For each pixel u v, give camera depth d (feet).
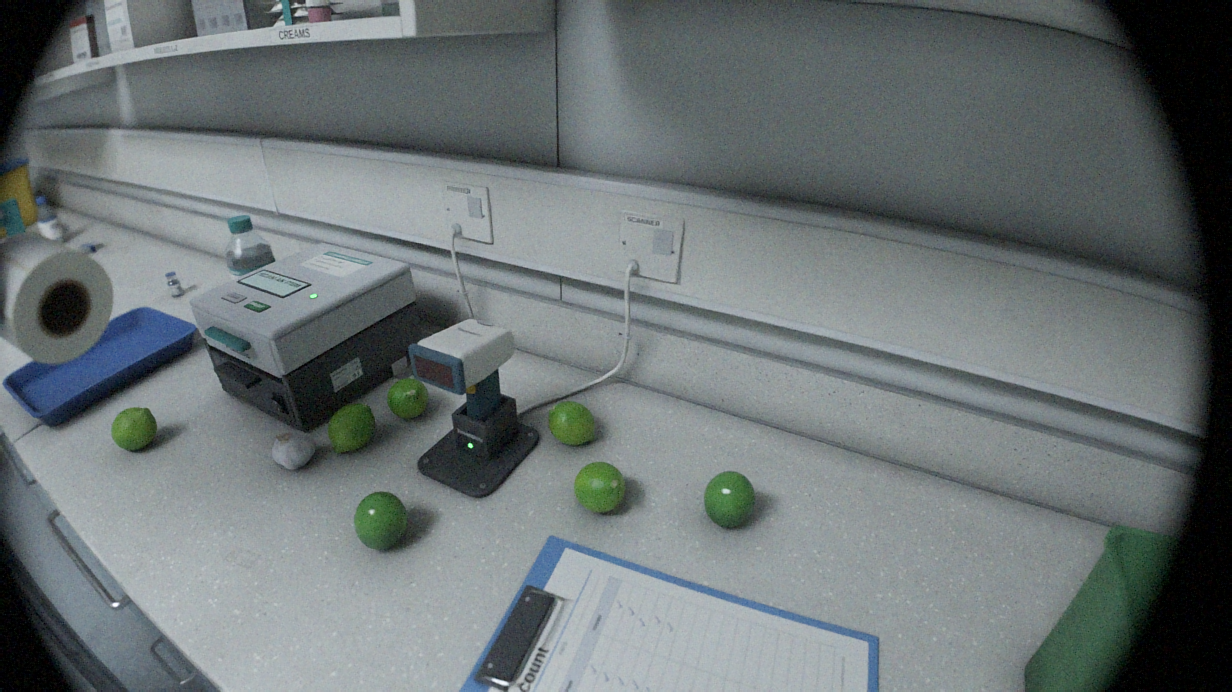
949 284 1.694
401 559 1.762
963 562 1.735
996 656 1.436
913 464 2.134
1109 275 1.445
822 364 2.168
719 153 1.975
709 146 1.980
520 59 2.164
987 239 1.636
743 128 1.894
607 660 1.471
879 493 2.023
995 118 1.511
